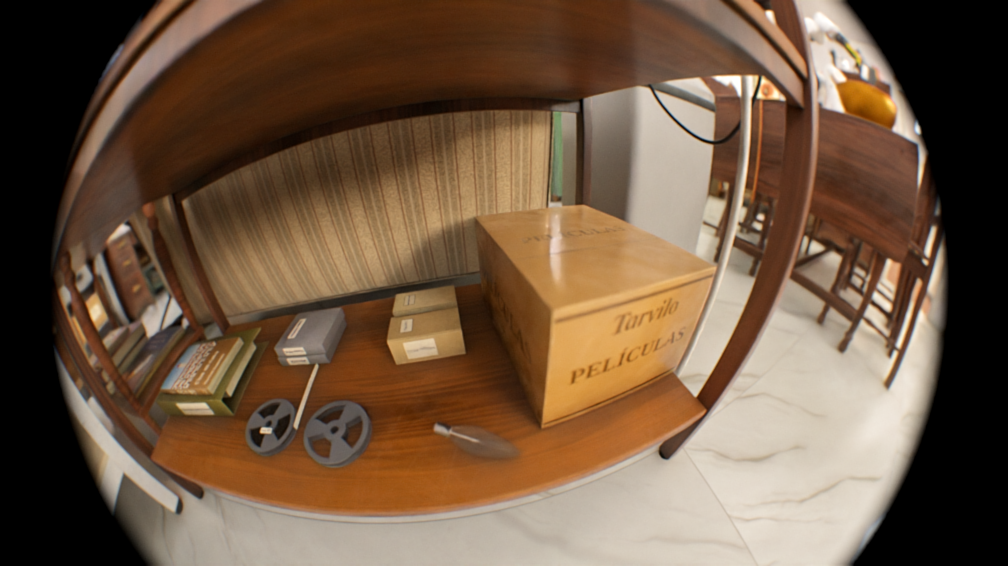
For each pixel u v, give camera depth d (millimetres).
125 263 605
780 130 445
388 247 588
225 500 205
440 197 547
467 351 396
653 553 200
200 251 411
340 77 175
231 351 308
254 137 251
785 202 134
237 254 465
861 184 196
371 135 427
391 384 339
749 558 116
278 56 90
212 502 183
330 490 194
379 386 335
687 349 318
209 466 159
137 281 764
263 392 302
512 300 297
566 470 225
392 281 658
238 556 121
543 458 240
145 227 277
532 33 145
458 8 102
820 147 312
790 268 146
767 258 166
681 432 298
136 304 737
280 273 540
